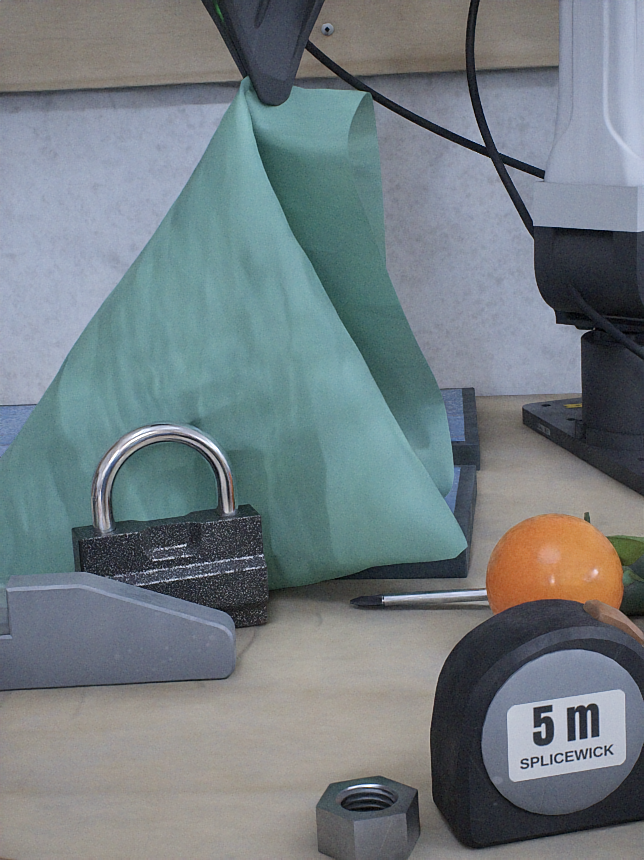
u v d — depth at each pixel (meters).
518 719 0.575
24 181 1.204
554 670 0.574
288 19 0.774
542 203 0.991
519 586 0.725
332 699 0.715
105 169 1.197
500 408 1.167
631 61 0.950
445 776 0.593
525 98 1.159
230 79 1.159
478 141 1.169
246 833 0.607
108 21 1.157
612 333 0.984
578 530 0.732
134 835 0.610
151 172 1.194
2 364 1.237
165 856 0.594
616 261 0.967
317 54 1.028
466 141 1.044
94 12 1.156
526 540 0.731
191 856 0.593
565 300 1.003
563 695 0.577
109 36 1.159
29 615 0.733
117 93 1.184
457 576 0.847
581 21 0.958
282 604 0.826
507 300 1.193
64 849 0.603
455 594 0.802
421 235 1.187
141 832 0.612
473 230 1.183
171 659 0.738
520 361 1.202
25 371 1.236
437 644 0.767
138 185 1.197
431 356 1.207
